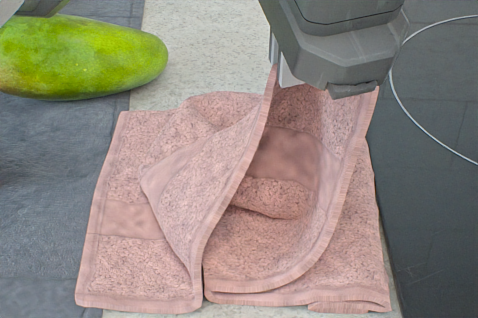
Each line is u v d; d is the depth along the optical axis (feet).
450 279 1.711
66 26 2.059
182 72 2.302
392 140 2.073
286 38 1.355
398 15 1.351
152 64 2.149
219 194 1.599
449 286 1.696
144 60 2.128
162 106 2.171
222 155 1.685
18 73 2.015
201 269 1.703
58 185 1.895
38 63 2.014
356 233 1.757
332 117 1.623
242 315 1.635
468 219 1.858
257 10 2.599
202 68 2.323
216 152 1.704
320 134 1.667
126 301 1.626
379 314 1.655
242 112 1.989
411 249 1.774
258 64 2.354
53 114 2.106
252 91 2.247
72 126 2.071
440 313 1.638
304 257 1.645
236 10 2.592
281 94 1.699
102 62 2.061
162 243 1.758
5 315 1.594
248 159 1.586
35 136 2.032
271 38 1.567
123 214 1.814
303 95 1.682
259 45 2.435
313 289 1.645
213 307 1.647
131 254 1.726
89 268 1.680
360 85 1.351
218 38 2.454
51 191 1.878
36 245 1.744
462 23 2.559
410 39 2.466
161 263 1.713
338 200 1.586
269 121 1.750
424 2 2.654
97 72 2.060
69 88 2.059
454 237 1.810
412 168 1.990
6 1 1.104
